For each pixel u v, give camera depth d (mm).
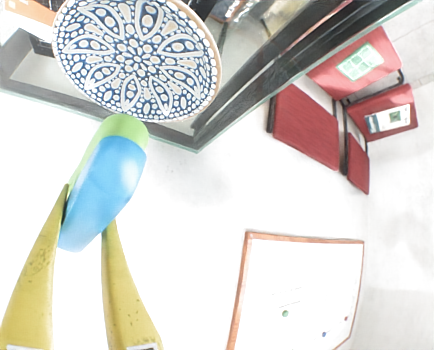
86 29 124
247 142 556
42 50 143
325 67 600
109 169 71
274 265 499
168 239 385
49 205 274
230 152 516
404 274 659
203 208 442
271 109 563
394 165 909
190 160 451
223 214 465
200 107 214
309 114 624
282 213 571
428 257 560
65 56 137
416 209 713
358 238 869
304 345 503
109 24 125
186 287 378
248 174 532
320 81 677
